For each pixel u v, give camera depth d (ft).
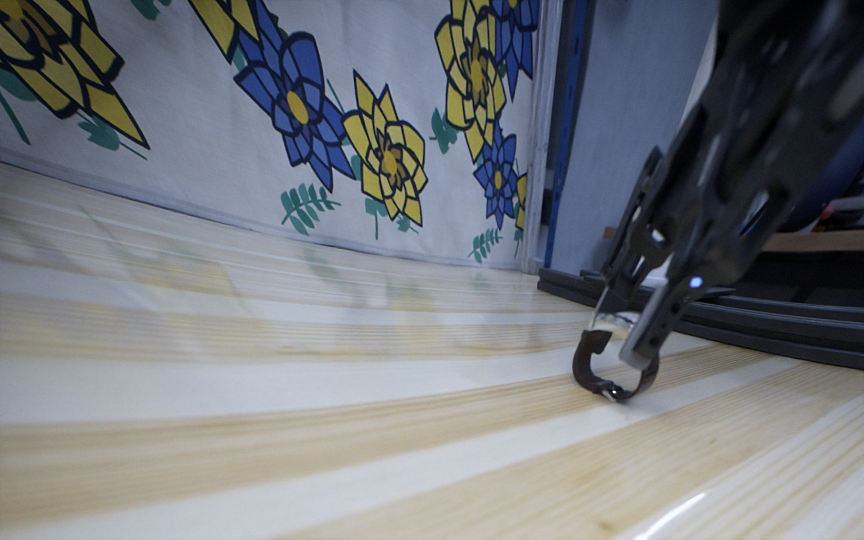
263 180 1.683
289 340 0.762
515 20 1.956
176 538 0.322
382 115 1.811
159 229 1.298
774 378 0.982
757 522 0.446
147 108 1.508
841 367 1.095
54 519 0.327
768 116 0.484
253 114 1.610
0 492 0.345
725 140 0.507
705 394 0.840
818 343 1.126
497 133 2.107
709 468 0.549
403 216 2.039
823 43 0.451
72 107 1.467
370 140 1.807
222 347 0.670
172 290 0.859
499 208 2.317
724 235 0.471
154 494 0.361
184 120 1.540
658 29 4.639
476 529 0.374
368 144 1.807
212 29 1.495
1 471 0.364
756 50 0.522
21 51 1.397
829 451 0.633
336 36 1.628
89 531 0.321
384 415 0.562
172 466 0.396
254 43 1.562
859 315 1.292
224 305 0.855
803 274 5.367
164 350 0.617
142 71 1.470
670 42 4.809
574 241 5.405
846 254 5.208
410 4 1.709
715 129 0.517
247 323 0.794
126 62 1.455
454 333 1.033
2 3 1.365
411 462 0.464
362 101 1.742
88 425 0.433
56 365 0.522
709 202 0.519
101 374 0.524
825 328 1.095
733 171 0.523
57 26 1.405
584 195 5.094
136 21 1.426
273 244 1.596
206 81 1.515
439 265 2.170
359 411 0.561
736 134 0.507
